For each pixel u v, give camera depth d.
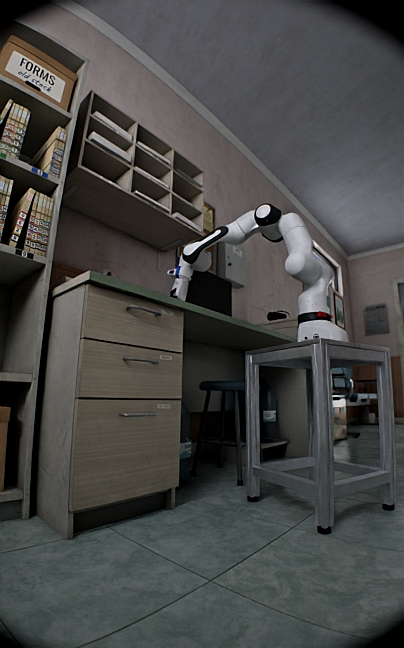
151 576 0.639
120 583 0.604
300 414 2.039
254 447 1.196
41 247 1.057
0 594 0.508
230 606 0.537
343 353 1.002
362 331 4.896
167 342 1.123
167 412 1.084
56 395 0.944
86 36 1.709
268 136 2.783
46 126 1.206
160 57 2.052
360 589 0.564
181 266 1.633
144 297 1.057
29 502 0.909
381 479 1.001
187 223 1.690
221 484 1.402
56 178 1.108
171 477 1.061
